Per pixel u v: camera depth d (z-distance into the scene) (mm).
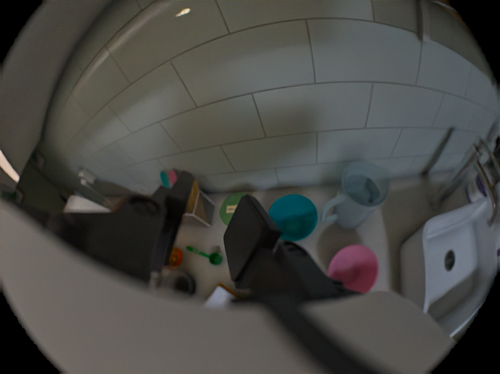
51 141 360
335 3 101
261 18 141
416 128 214
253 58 191
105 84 214
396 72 148
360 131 265
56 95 197
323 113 252
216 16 140
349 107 230
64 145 382
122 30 134
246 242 64
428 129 202
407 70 135
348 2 93
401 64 133
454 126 154
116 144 369
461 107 107
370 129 255
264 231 57
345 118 250
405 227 282
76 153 423
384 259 269
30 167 621
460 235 150
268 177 432
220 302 319
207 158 391
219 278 377
